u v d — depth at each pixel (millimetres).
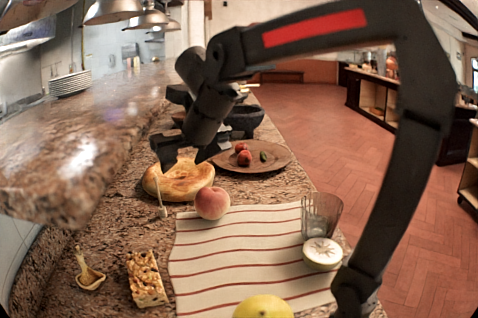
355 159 3005
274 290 401
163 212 595
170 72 1088
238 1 7652
